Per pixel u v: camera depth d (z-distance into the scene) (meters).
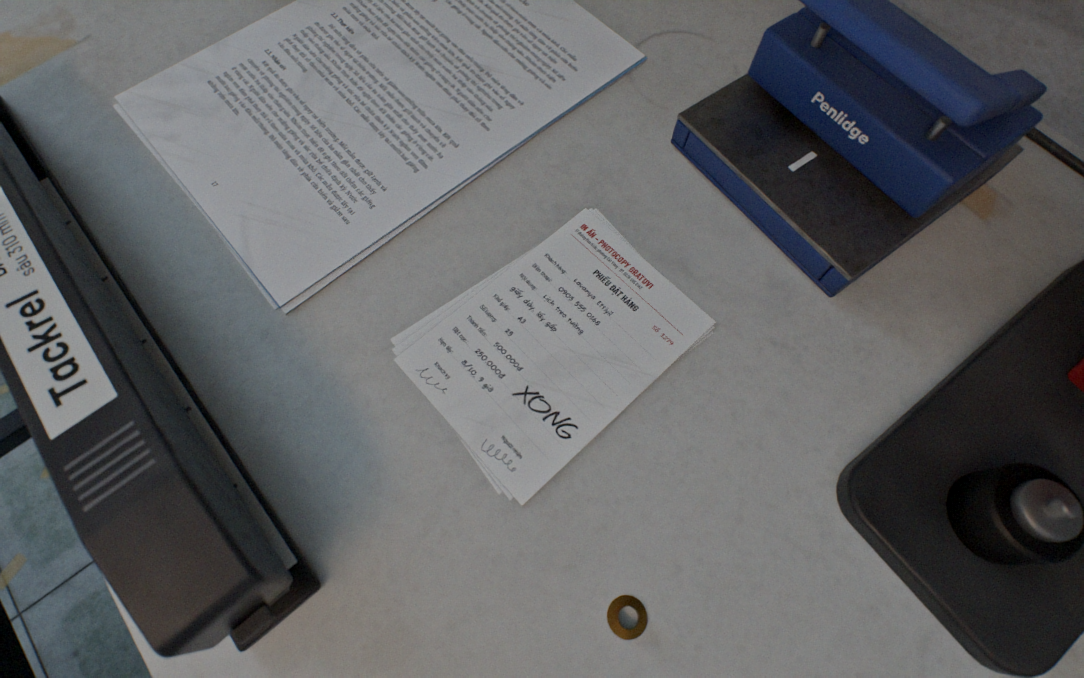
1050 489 0.247
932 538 0.273
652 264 0.349
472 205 0.365
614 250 0.351
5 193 0.289
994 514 0.250
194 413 0.302
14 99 0.397
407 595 0.276
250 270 0.343
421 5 0.431
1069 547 0.245
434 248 0.352
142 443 0.230
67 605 0.993
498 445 0.304
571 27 0.423
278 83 0.400
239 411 0.311
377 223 0.355
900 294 0.342
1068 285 0.327
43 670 0.955
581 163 0.378
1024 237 0.358
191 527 0.220
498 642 0.269
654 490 0.296
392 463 0.301
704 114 0.357
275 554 0.249
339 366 0.322
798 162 0.342
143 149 0.381
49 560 1.021
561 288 0.341
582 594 0.277
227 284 0.342
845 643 0.270
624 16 0.433
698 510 0.293
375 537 0.287
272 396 0.315
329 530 0.288
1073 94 0.414
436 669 0.264
